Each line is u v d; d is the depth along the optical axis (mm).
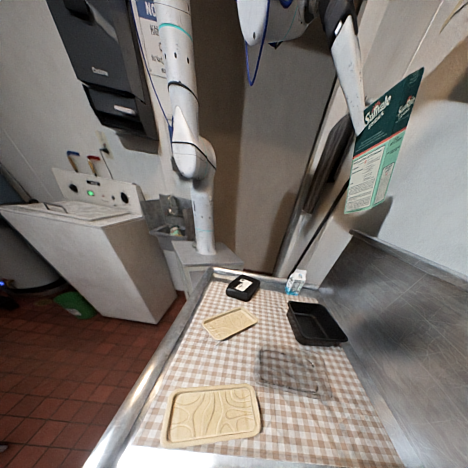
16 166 1080
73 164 1018
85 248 930
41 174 1104
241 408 294
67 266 1053
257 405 294
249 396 313
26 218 817
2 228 1260
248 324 478
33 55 740
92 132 921
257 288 645
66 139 954
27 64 760
